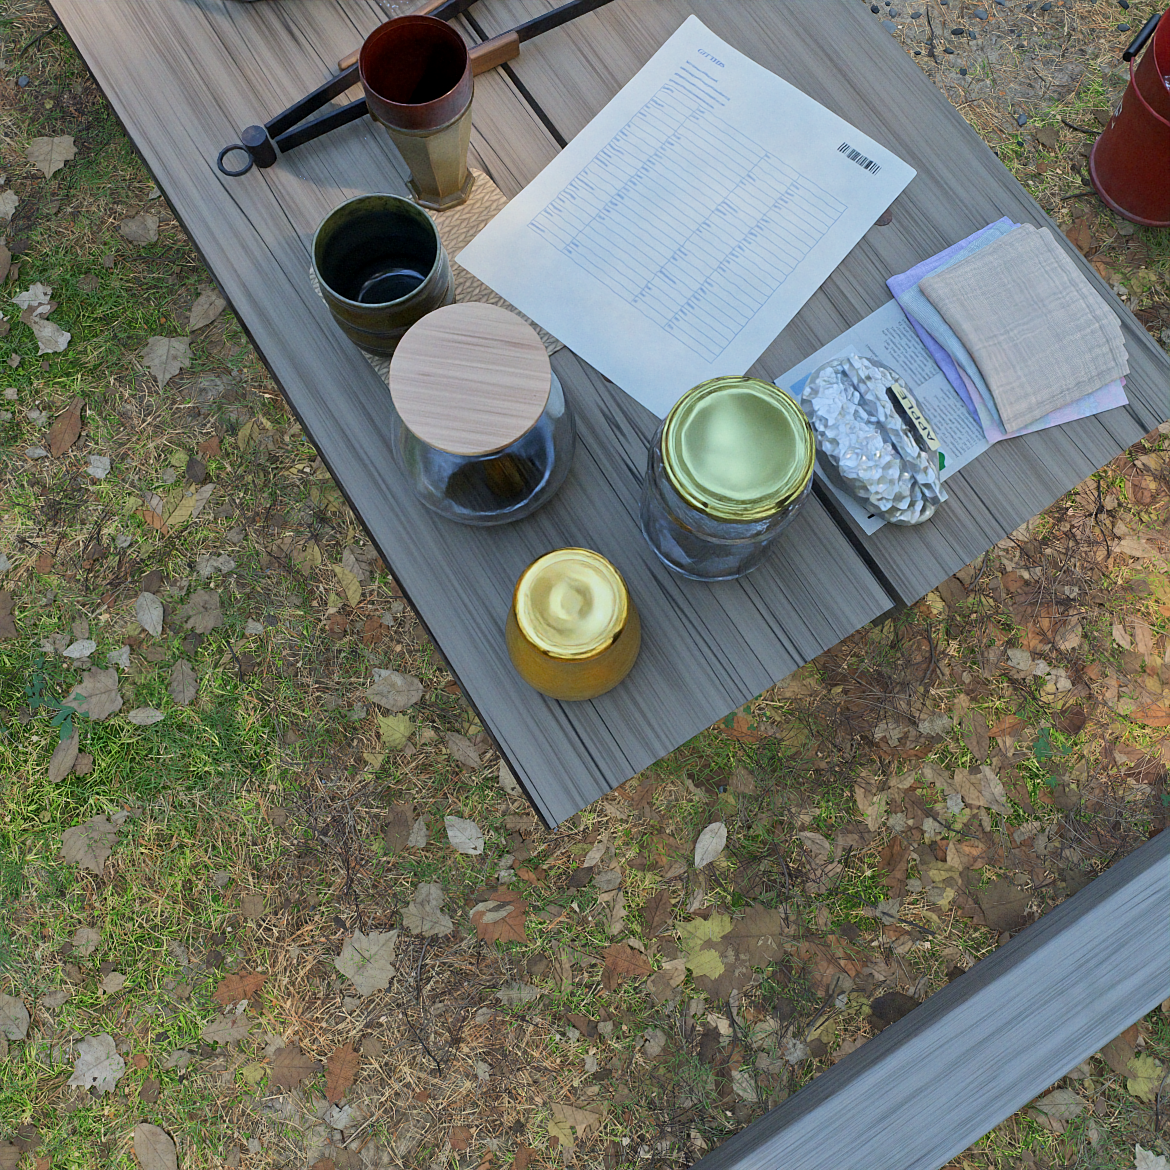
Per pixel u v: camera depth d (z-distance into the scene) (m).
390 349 0.619
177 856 1.321
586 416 0.648
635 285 0.672
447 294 0.615
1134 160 1.475
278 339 0.661
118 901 1.305
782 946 1.295
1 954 1.289
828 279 0.674
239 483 1.457
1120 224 1.573
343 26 0.726
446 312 0.527
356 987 1.280
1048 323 0.648
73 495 1.450
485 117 0.706
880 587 0.620
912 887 1.316
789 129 0.702
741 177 0.692
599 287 0.670
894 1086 1.174
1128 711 1.378
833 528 0.629
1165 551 1.436
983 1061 1.182
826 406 0.604
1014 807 1.343
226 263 0.676
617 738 0.595
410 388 0.516
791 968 1.289
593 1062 1.259
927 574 0.622
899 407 0.606
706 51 0.720
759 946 1.295
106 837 1.326
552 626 0.502
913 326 0.662
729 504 0.492
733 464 0.498
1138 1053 1.264
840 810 1.341
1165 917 1.224
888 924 1.304
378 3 0.731
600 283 0.671
